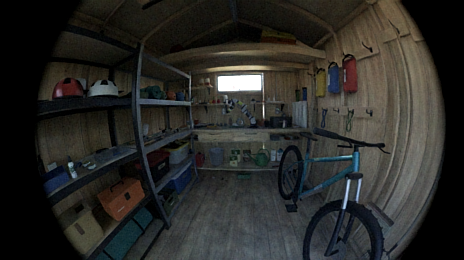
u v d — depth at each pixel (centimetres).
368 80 58.9
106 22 31.7
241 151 236.4
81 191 29.7
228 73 212.8
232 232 94.3
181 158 152.9
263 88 216.2
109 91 46.8
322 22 78.4
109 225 30.5
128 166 95.7
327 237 67.7
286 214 113.5
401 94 28.1
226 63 164.1
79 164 29.6
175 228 90.1
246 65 163.1
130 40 78.0
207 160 224.7
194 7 85.4
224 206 133.5
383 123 48.7
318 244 63.9
